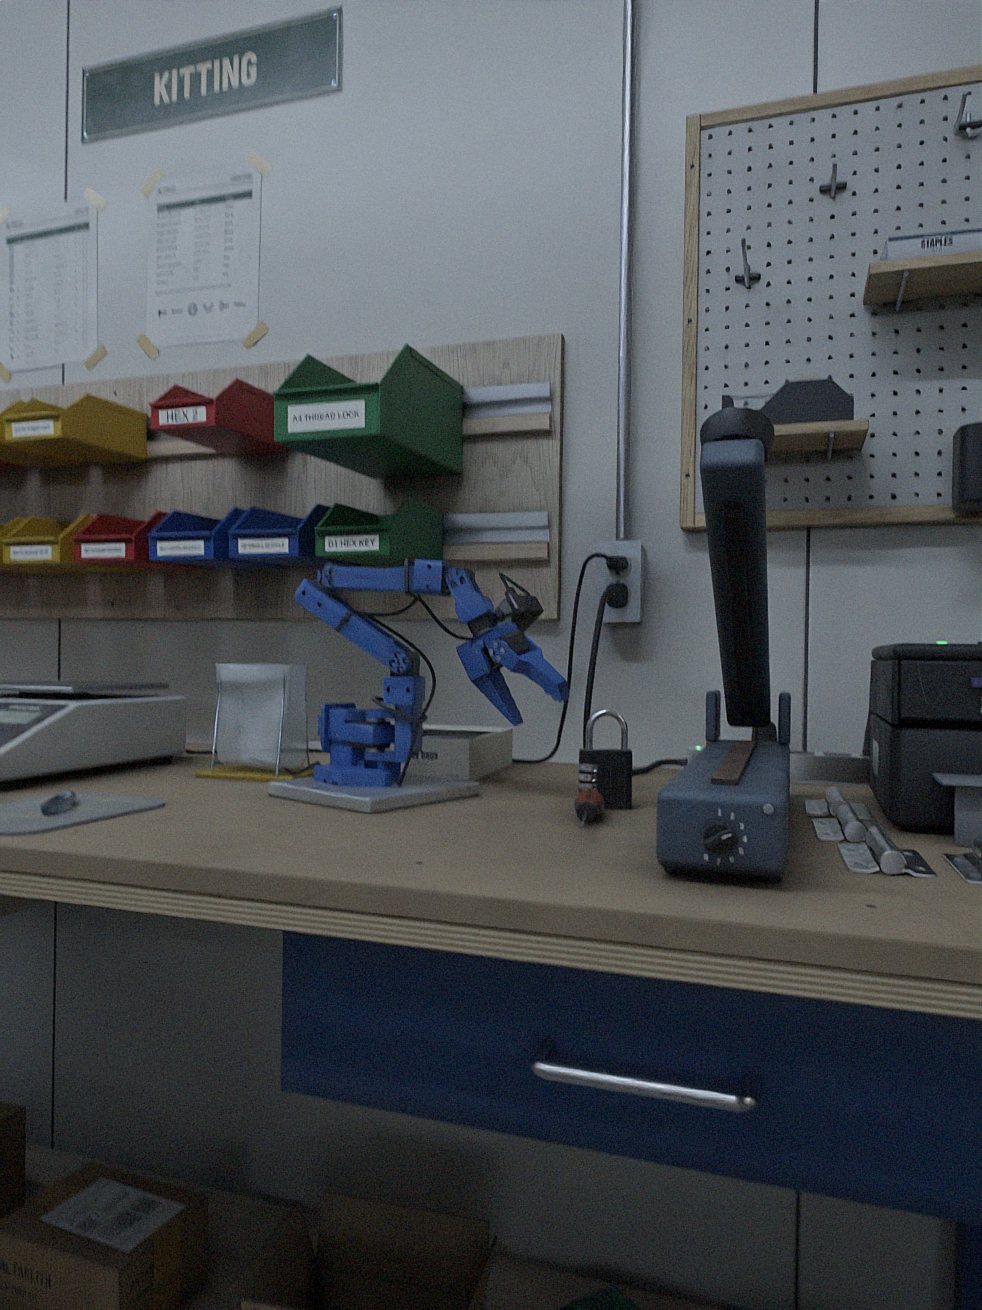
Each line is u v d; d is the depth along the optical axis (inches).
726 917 20.18
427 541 48.43
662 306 47.97
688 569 47.49
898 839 29.33
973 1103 19.91
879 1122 20.52
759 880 23.36
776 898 21.85
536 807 34.47
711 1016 21.73
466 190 51.56
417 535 47.13
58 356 60.88
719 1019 21.67
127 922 58.98
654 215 48.12
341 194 54.12
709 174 46.33
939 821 29.91
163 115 58.14
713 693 36.31
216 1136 56.74
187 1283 45.73
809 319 45.63
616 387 48.75
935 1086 20.15
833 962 19.17
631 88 47.42
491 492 50.20
